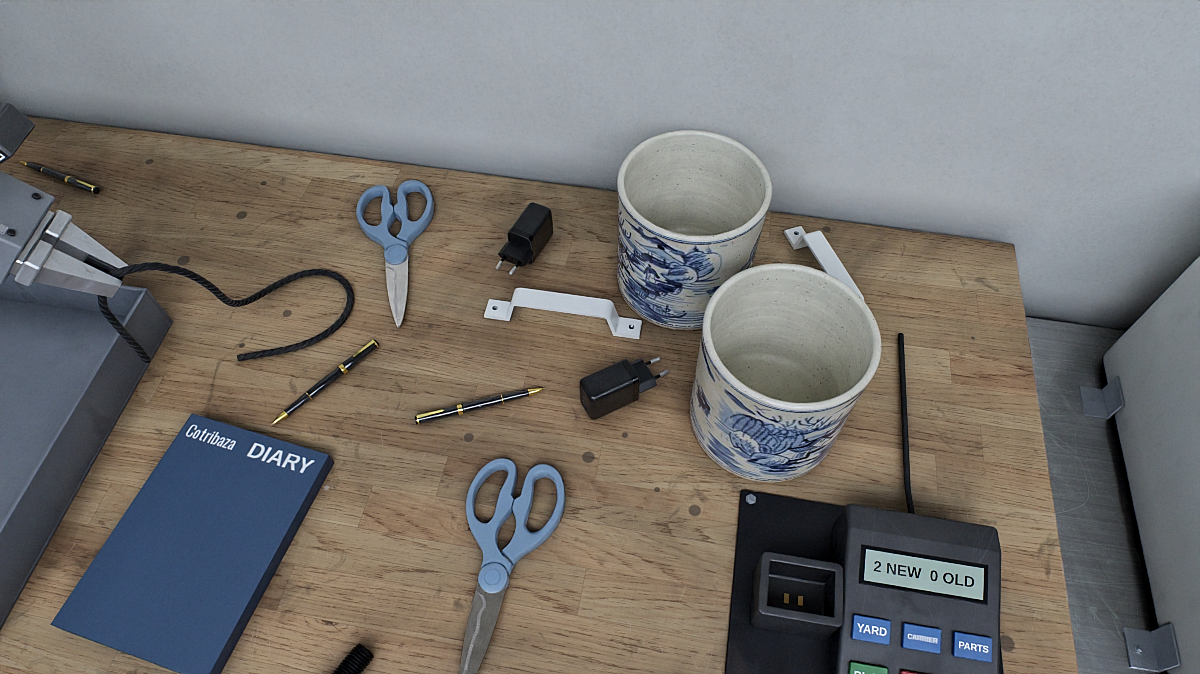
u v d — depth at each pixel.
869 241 0.916
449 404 0.790
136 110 1.011
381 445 0.764
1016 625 0.672
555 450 0.763
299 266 0.889
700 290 0.782
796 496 0.738
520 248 0.866
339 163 0.982
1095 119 0.781
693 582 0.692
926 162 0.862
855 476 0.749
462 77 0.876
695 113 0.862
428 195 0.934
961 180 0.874
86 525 0.716
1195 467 0.767
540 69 0.849
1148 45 0.708
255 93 0.950
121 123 1.036
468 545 0.709
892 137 0.842
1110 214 0.876
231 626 0.650
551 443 0.767
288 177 0.968
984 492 0.741
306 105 0.952
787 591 0.672
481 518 0.723
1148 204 0.855
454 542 0.711
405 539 0.712
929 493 0.740
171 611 0.656
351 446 0.763
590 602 0.681
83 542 0.707
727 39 0.780
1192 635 0.735
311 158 0.987
